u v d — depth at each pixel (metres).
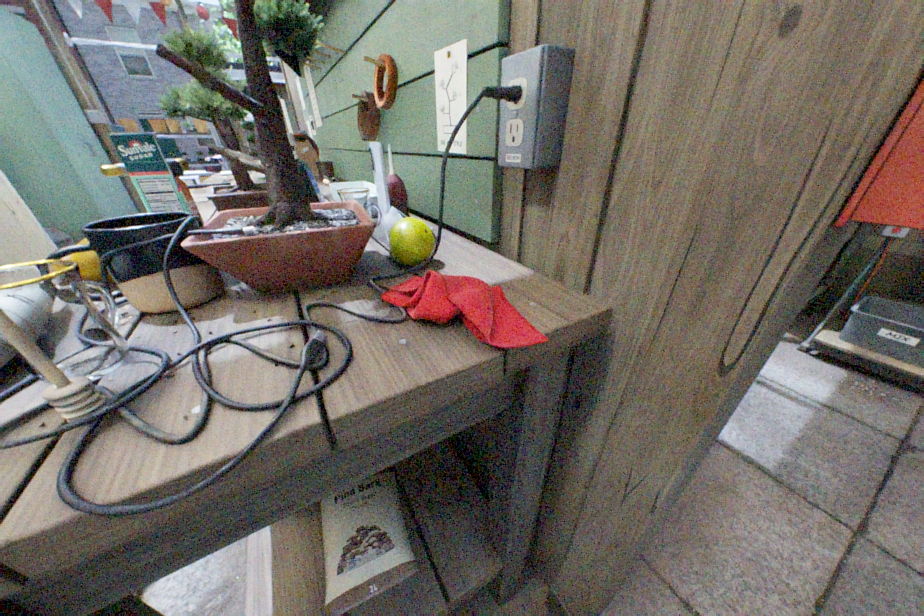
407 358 0.261
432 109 0.581
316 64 1.330
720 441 1.168
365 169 1.103
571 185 0.380
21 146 2.485
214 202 0.642
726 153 0.234
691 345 0.294
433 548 0.658
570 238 0.404
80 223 2.830
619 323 0.377
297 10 0.346
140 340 0.289
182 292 0.330
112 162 3.403
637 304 0.349
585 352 0.439
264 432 0.190
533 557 0.798
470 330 0.296
